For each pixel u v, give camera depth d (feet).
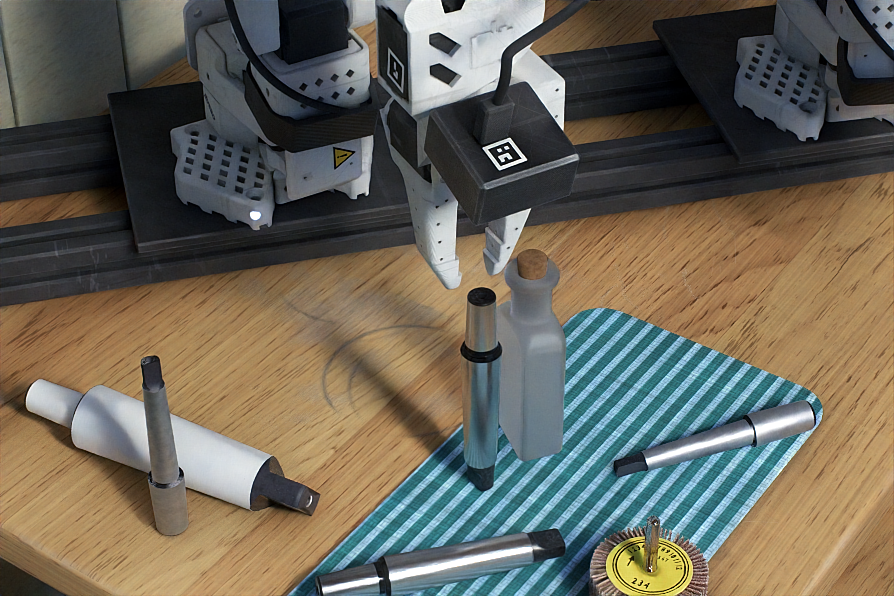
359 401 3.088
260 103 3.063
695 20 3.772
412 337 3.211
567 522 2.862
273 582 2.783
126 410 2.926
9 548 2.891
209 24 3.335
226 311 3.269
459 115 2.325
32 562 2.871
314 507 2.878
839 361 3.155
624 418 3.039
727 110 3.521
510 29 2.465
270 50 2.995
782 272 3.341
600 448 2.986
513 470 2.949
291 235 3.349
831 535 2.847
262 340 3.208
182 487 2.807
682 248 3.397
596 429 3.020
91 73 4.003
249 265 3.345
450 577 2.735
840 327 3.223
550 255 3.384
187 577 2.791
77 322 3.249
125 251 3.265
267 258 3.345
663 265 3.359
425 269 3.355
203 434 2.893
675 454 2.931
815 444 3.001
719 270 3.347
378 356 3.174
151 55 4.147
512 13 2.461
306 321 3.246
